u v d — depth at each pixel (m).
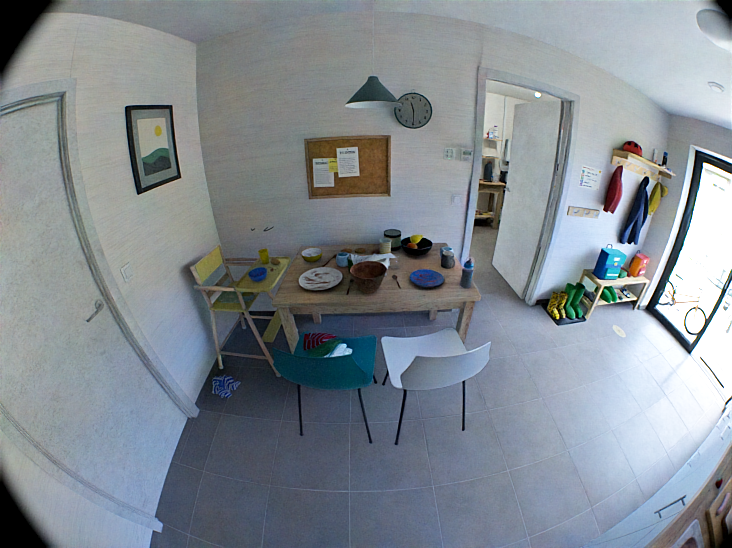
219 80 1.265
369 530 0.875
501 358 1.897
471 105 1.510
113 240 0.814
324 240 1.999
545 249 2.185
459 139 1.644
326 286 1.451
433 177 1.788
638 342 1.827
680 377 1.293
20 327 0.256
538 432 1.297
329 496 1.035
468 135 1.628
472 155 1.689
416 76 1.400
